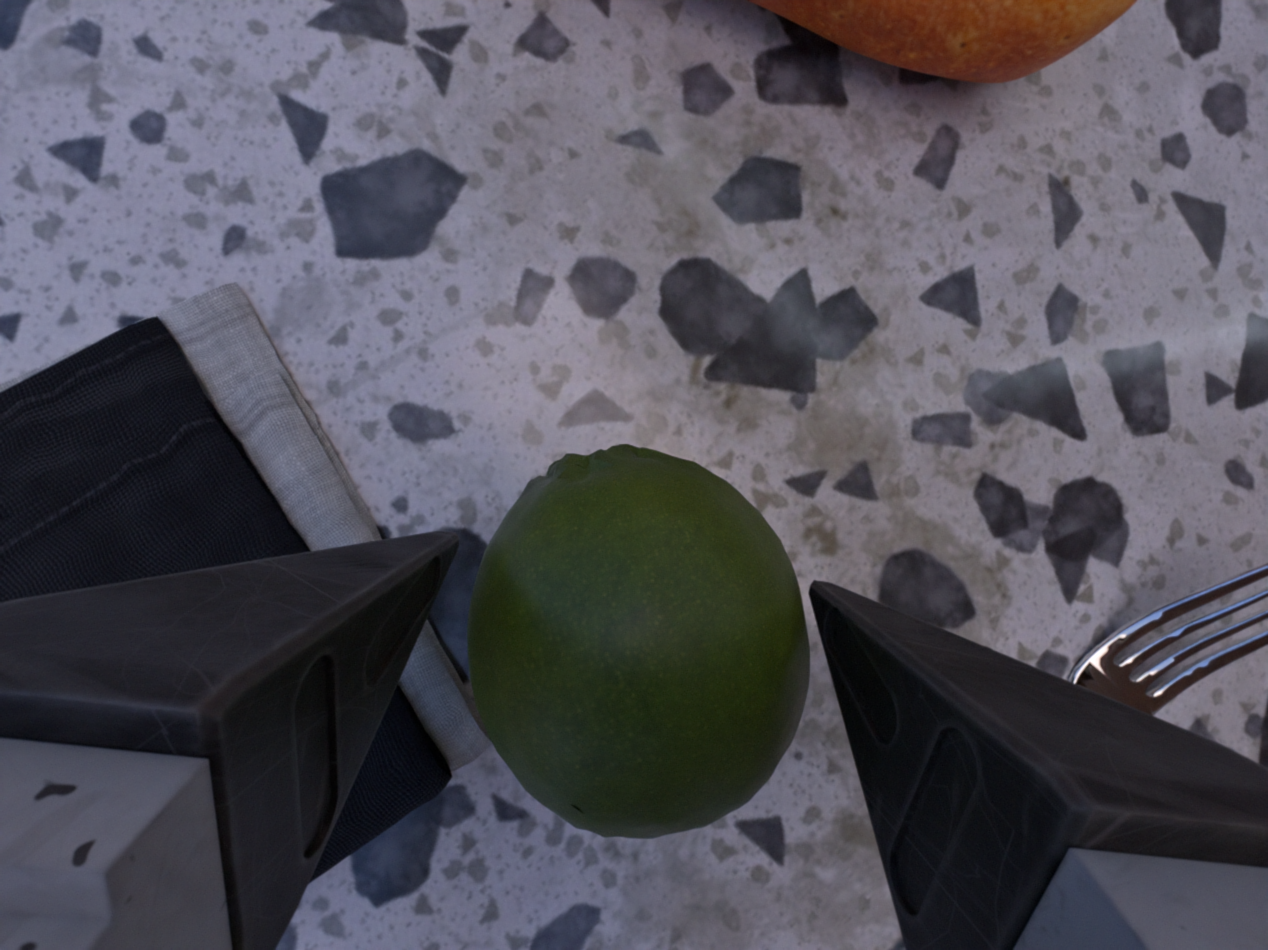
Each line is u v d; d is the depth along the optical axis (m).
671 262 0.138
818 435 0.142
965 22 0.118
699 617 0.078
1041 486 0.149
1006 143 0.150
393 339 0.130
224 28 0.127
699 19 0.141
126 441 0.116
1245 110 0.159
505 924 0.131
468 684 0.131
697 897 0.136
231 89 0.127
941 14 0.118
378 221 0.130
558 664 0.076
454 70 0.133
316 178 0.129
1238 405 0.157
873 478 0.144
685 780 0.079
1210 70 0.158
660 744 0.076
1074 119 0.153
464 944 0.129
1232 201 0.158
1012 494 0.148
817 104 0.144
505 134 0.134
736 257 0.140
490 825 0.131
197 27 0.126
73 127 0.123
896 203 0.146
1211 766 0.051
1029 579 0.148
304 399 0.128
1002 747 0.051
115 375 0.118
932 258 0.147
